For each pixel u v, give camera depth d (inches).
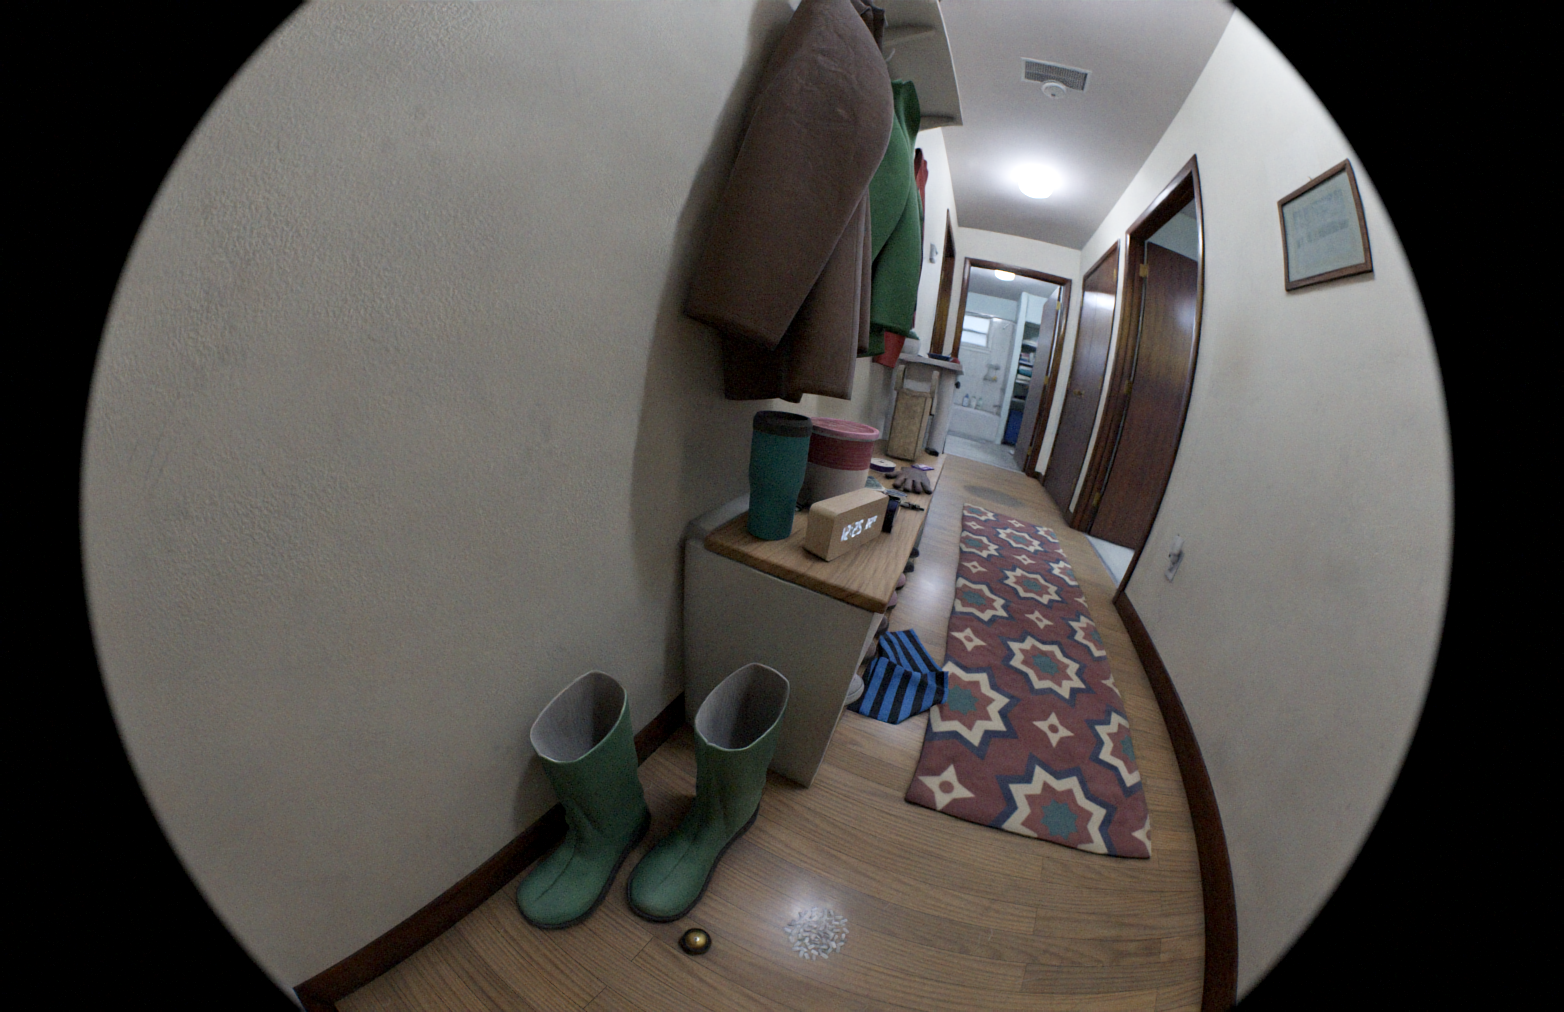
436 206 6.51
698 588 23.11
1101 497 78.60
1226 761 14.10
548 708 14.35
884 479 36.61
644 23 7.58
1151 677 32.80
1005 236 113.21
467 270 8.35
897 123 23.75
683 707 28.16
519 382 11.50
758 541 21.76
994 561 62.29
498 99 5.95
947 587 53.65
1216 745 16.50
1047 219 88.19
